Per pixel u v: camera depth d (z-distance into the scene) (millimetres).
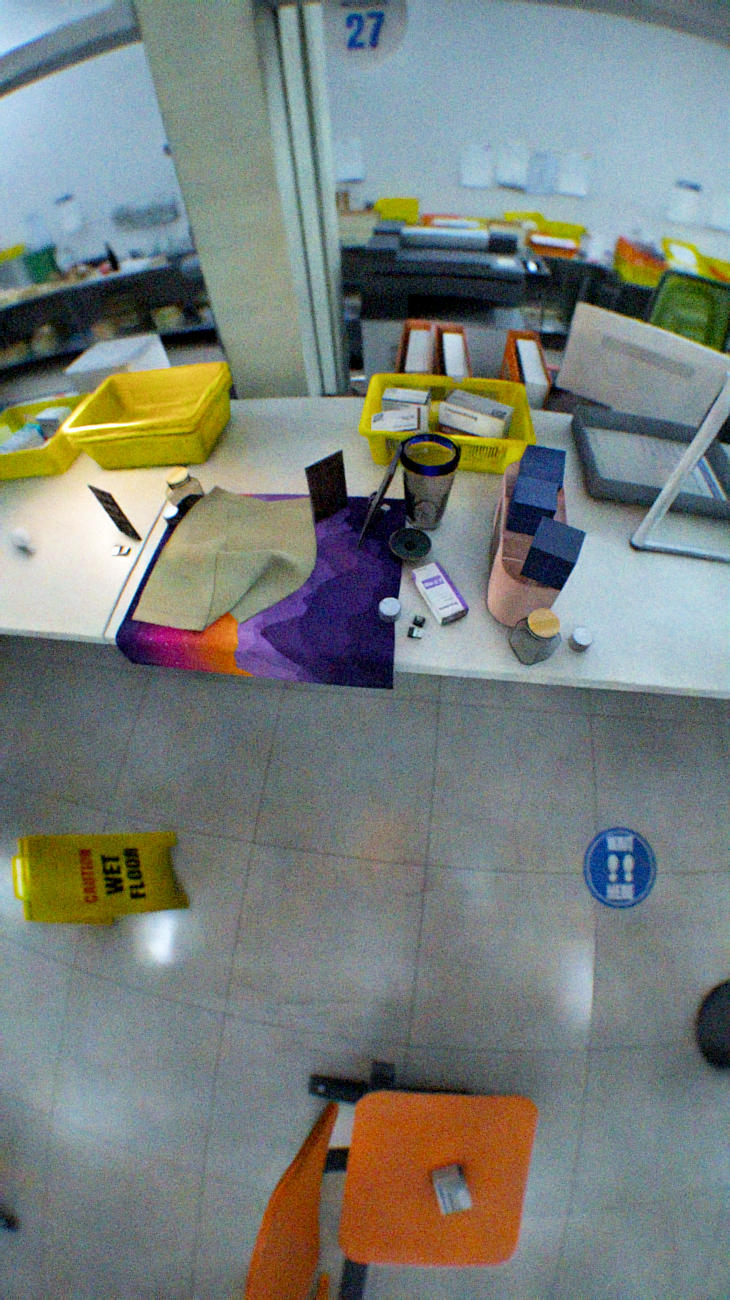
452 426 778
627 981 1134
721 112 1364
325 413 880
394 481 765
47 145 1844
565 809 1417
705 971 1113
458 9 1202
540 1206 803
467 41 1377
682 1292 540
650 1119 904
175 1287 651
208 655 630
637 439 810
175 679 1708
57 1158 857
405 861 1368
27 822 1438
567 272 2694
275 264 883
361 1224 570
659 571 656
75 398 865
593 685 587
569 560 468
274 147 635
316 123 764
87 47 390
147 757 1559
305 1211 507
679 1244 650
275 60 508
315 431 849
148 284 3038
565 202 2222
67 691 1700
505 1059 1056
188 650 627
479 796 1457
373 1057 1081
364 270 1226
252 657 620
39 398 1555
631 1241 691
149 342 888
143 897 1144
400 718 1601
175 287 3081
